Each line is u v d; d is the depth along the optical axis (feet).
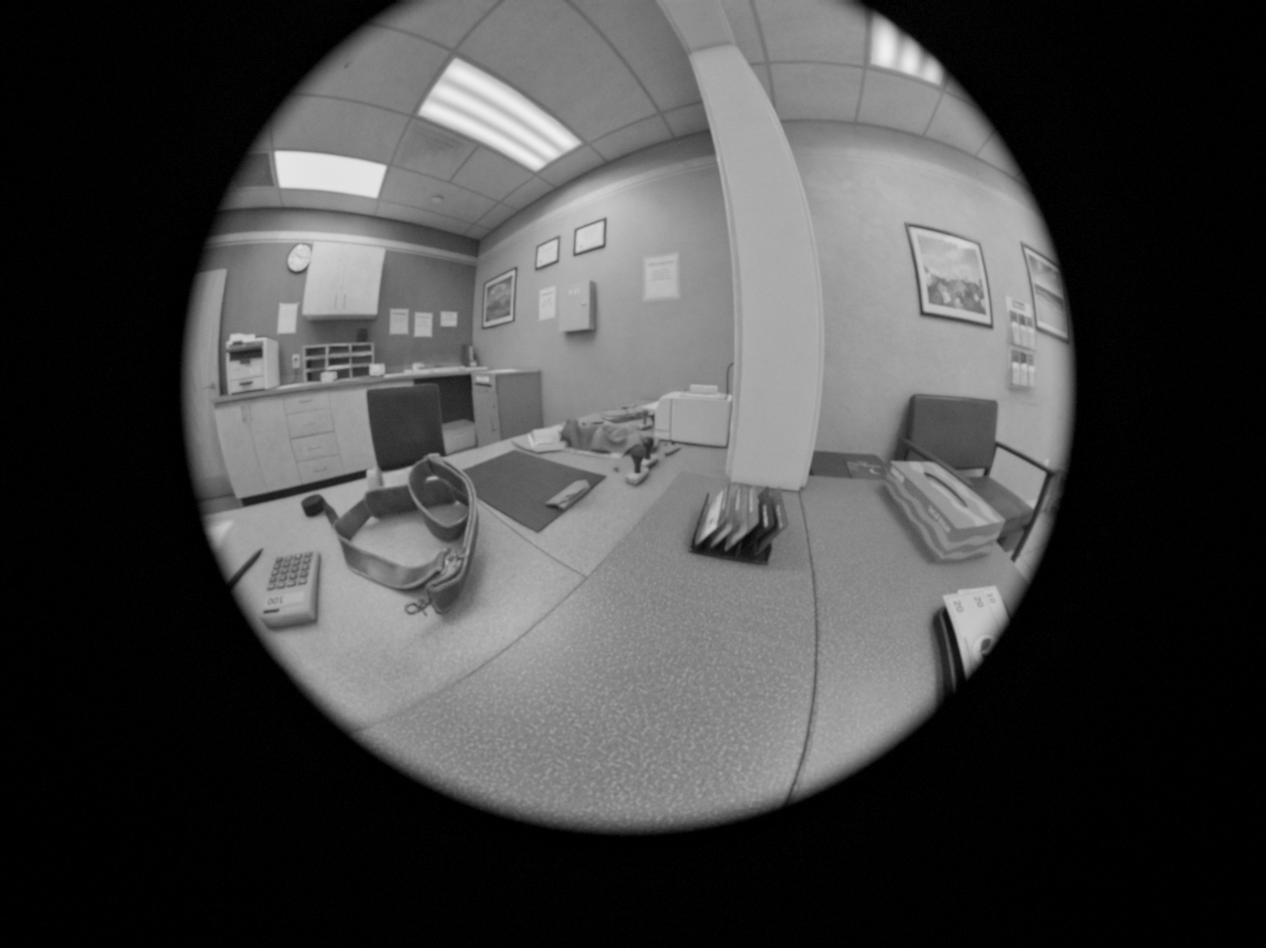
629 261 5.044
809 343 0.970
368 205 3.706
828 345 3.263
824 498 0.922
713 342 4.340
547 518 1.179
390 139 2.006
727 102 0.877
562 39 1.228
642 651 0.368
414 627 0.361
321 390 3.136
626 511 1.306
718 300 4.196
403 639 0.292
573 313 5.658
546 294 6.464
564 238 5.971
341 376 4.438
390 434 2.859
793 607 0.415
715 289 4.196
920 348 2.257
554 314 6.353
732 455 1.263
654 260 4.742
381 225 4.730
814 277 0.911
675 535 0.840
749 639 0.357
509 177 5.061
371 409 2.645
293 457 2.193
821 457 2.999
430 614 0.445
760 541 0.679
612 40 1.357
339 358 4.333
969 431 1.427
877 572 0.393
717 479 1.286
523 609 0.600
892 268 2.363
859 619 0.274
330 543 0.467
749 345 1.128
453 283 7.979
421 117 1.921
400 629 0.322
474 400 6.368
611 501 1.411
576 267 5.827
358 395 4.165
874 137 1.635
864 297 2.784
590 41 1.349
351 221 3.644
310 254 2.648
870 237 2.483
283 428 2.003
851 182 2.374
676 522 0.924
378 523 0.783
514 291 7.195
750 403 1.153
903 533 0.485
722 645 0.358
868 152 1.892
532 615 0.582
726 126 0.942
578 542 1.024
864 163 2.054
